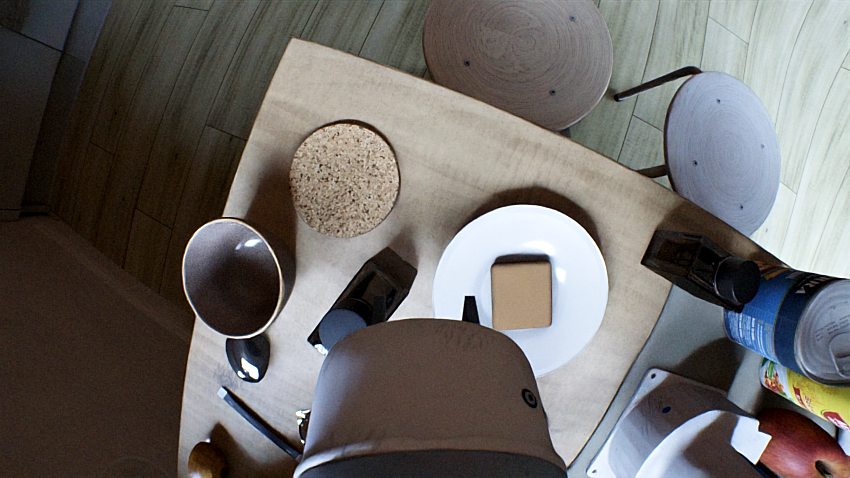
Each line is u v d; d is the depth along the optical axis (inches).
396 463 2.89
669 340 12.93
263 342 13.45
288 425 13.94
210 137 42.98
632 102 40.51
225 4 41.90
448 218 13.17
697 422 10.10
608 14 39.93
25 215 41.65
